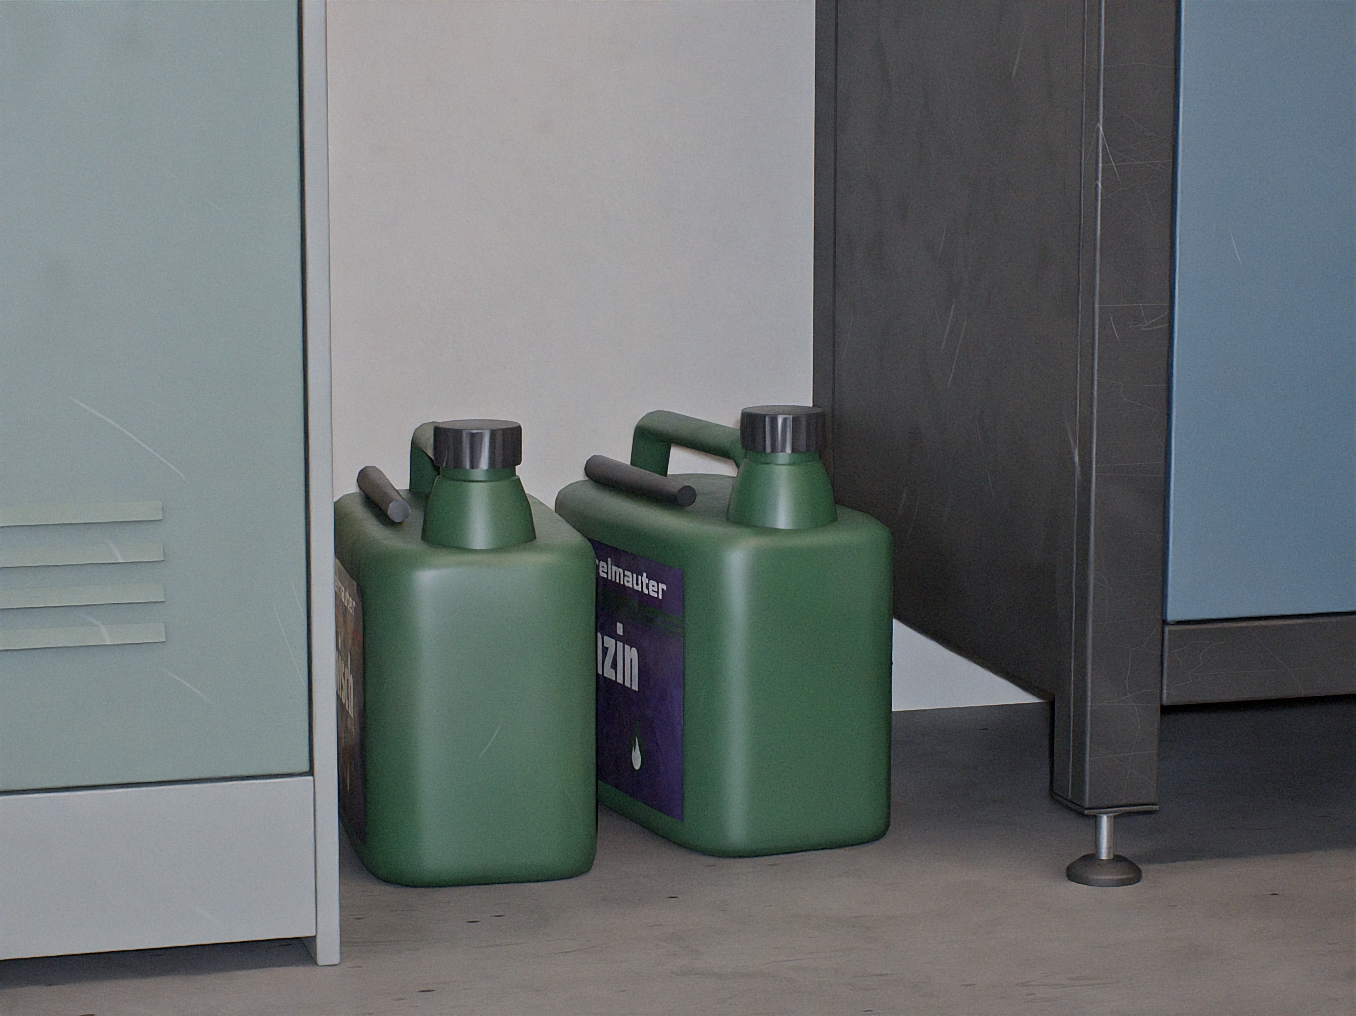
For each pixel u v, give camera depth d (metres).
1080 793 1.755
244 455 1.563
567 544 1.759
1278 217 1.734
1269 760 2.074
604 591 1.916
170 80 1.528
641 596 1.865
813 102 2.147
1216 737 2.142
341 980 1.588
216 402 1.556
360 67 2.057
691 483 1.991
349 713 1.815
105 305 1.534
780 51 2.135
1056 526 1.775
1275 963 1.619
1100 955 1.633
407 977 1.593
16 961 1.619
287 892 1.600
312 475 1.574
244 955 1.630
